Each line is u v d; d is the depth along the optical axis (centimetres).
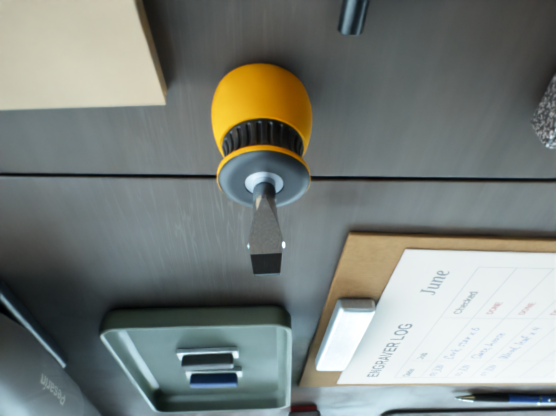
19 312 29.4
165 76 17.7
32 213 23.5
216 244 26.2
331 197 23.5
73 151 20.4
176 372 39.8
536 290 31.1
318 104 19.0
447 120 19.9
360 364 40.0
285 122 15.6
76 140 19.9
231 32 16.4
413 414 52.6
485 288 30.6
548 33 17.0
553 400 49.4
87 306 31.0
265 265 13.2
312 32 16.5
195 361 35.6
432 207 24.5
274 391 44.6
